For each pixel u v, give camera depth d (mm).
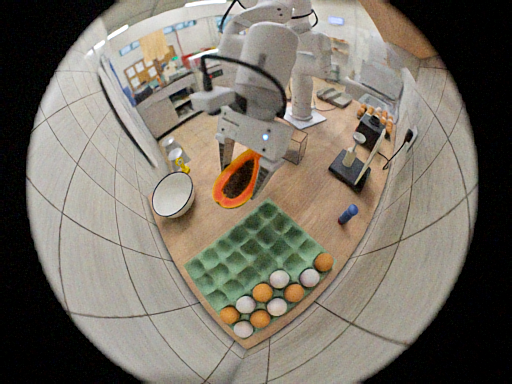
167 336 102
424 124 159
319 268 254
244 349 190
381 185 386
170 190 465
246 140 213
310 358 69
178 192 472
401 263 94
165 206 433
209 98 117
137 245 246
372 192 380
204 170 520
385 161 439
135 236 262
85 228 110
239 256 329
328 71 369
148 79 2756
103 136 310
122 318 66
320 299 239
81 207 119
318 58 326
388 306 60
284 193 428
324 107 690
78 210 108
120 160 404
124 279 134
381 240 200
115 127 468
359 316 89
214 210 425
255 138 202
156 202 409
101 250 124
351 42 1784
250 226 379
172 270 312
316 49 298
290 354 102
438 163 84
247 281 297
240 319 223
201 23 2334
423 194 117
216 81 2071
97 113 284
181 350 90
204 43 3030
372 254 198
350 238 320
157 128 2078
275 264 296
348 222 346
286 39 109
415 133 209
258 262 316
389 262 125
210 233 386
